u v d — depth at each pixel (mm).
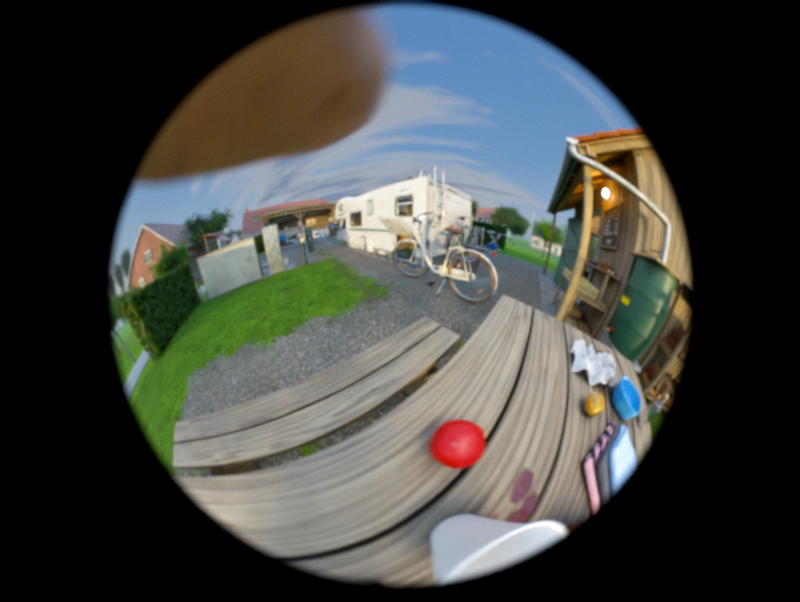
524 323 326
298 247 7611
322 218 12016
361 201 4321
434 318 1591
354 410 382
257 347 999
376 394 447
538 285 2538
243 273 2430
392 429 142
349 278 2631
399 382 496
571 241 1930
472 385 197
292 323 1422
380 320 1559
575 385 119
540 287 2433
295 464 68
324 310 1694
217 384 460
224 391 456
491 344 275
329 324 1463
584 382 110
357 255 4319
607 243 561
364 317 1599
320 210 10565
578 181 555
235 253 2103
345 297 1995
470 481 64
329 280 2528
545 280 2895
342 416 356
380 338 1319
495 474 61
